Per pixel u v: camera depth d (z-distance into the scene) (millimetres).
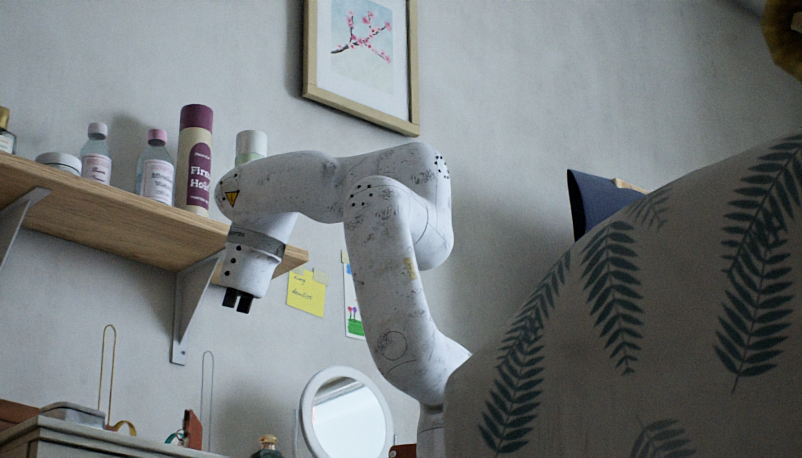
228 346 2487
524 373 933
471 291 2896
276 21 2793
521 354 939
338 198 1973
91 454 1747
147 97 2545
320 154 1971
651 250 892
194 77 2624
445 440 936
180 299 2451
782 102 3841
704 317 862
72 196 2214
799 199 821
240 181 1994
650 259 891
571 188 2909
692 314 868
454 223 2926
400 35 2964
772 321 828
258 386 2500
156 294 2429
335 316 2656
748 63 3797
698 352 862
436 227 1890
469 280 2902
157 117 2545
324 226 2707
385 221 1793
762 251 835
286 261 2424
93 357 2317
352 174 1965
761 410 821
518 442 922
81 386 2288
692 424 854
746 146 3670
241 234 2029
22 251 2297
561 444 909
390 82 2904
